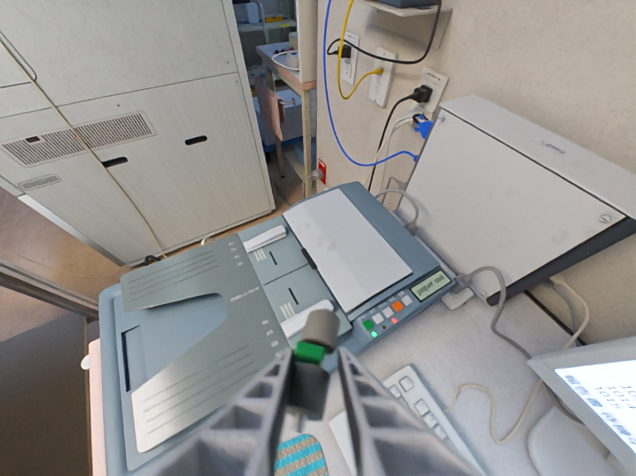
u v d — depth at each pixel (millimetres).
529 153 301
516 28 342
